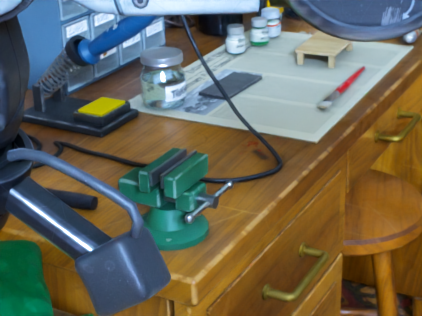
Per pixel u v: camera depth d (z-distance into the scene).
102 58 1.193
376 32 0.210
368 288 2.066
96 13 1.156
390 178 1.566
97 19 1.160
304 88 1.128
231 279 0.816
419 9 0.207
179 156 0.774
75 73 1.029
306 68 1.204
